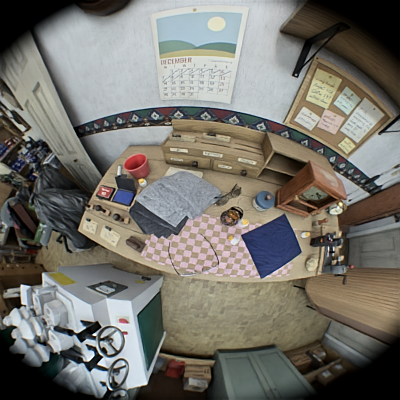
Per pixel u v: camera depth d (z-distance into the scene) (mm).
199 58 142
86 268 541
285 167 441
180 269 358
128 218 423
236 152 432
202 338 482
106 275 569
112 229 415
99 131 529
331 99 118
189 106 372
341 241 288
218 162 480
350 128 157
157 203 414
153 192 415
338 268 205
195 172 536
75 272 388
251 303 739
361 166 257
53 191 376
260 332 467
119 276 641
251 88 232
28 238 372
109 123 470
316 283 490
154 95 317
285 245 386
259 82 197
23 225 336
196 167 553
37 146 413
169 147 453
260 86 212
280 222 435
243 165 462
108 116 416
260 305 709
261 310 667
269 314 615
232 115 381
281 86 179
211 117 415
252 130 410
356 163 269
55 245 887
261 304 715
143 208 425
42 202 302
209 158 474
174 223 409
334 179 234
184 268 360
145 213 413
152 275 883
